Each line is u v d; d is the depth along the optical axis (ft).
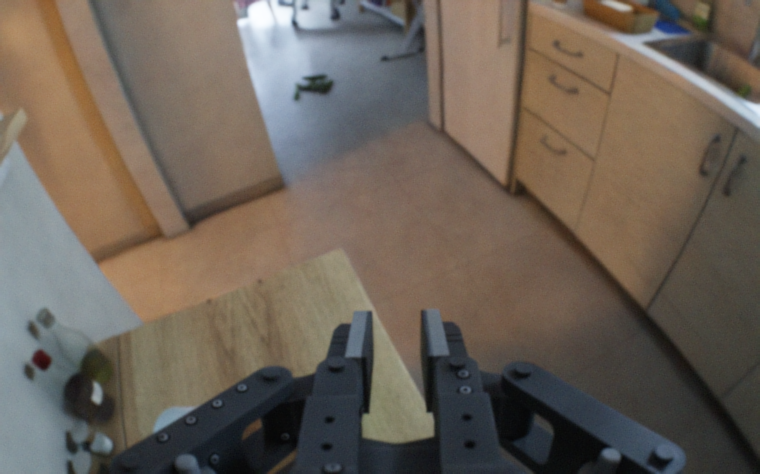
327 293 2.218
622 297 4.721
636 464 0.228
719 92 2.504
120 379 1.942
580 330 4.508
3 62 3.556
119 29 4.200
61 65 4.069
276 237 6.086
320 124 8.170
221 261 5.864
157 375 1.930
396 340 4.733
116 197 5.647
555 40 4.055
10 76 3.729
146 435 1.693
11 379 1.255
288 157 7.484
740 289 2.794
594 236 4.717
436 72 6.762
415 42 10.844
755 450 2.695
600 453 0.247
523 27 4.421
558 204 5.209
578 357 4.278
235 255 5.919
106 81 4.382
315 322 2.097
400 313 4.982
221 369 1.942
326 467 0.229
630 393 3.860
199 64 5.021
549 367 4.255
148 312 5.322
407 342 4.700
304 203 6.544
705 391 3.637
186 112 5.373
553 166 5.023
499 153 5.924
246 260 5.828
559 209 5.225
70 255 2.266
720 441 3.179
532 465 0.328
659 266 3.793
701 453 3.166
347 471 0.226
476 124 6.216
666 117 3.097
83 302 2.247
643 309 4.497
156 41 4.545
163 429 0.284
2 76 3.655
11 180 1.720
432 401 0.410
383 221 6.086
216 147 5.932
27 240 1.772
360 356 0.410
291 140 7.878
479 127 6.169
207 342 2.058
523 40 4.547
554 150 4.709
